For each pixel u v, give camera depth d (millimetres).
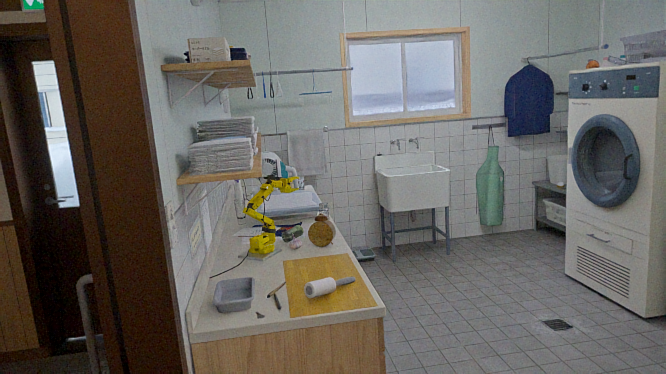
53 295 3143
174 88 1586
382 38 4507
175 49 1683
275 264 1937
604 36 4331
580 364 2573
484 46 4577
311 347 1467
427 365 2665
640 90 2800
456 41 4664
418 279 3889
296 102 4389
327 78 4394
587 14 4522
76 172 1127
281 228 2469
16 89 2913
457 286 3698
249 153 1513
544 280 3695
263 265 1935
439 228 4847
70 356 3044
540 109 4645
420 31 4445
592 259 3388
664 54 2807
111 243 1166
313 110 4427
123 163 1137
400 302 3487
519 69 4676
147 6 1298
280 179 2157
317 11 4273
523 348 2768
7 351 3008
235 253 2116
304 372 1478
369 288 1631
